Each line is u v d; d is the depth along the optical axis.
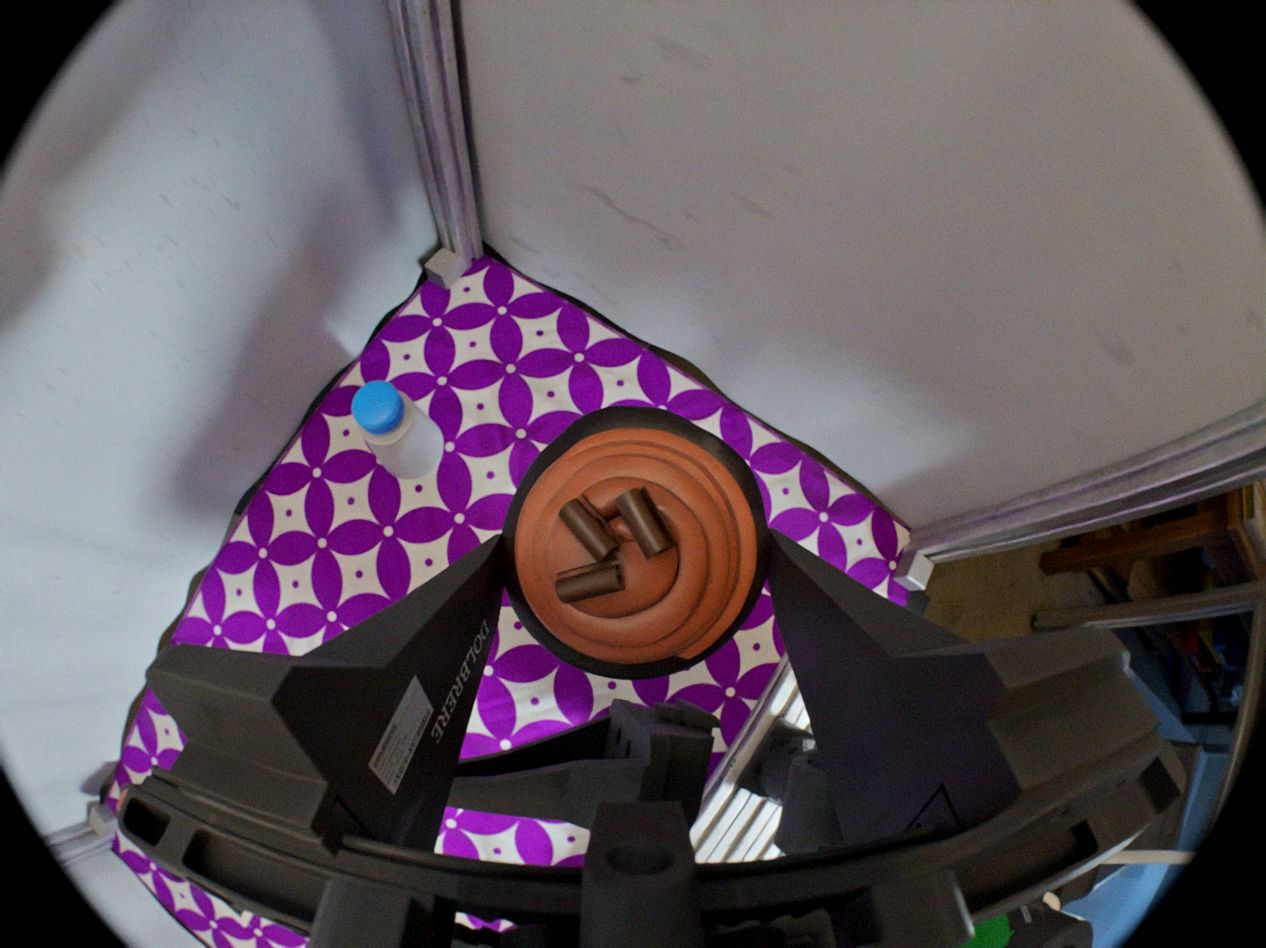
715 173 0.286
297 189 0.278
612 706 0.165
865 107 0.193
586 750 0.156
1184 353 0.156
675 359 1.316
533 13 0.227
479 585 0.106
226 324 0.290
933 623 0.076
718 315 0.416
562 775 0.119
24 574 0.174
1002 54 0.124
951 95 0.156
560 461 0.117
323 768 0.052
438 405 0.460
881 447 0.424
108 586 0.265
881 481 0.467
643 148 0.294
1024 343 0.243
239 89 0.181
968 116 0.159
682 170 0.295
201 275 0.245
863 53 0.169
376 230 0.379
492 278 0.504
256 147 0.221
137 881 0.257
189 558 0.356
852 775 0.078
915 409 0.358
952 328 0.274
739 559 0.108
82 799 0.253
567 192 0.372
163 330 0.233
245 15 0.148
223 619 0.377
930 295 0.263
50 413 0.171
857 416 0.413
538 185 0.376
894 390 0.358
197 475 0.336
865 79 0.180
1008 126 0.150
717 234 0.335
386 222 0.384
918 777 0.058
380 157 0.333
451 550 0.427
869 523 0.483
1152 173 0.114
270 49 0.180
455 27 0.264
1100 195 0.144
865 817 0.071
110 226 0.158
